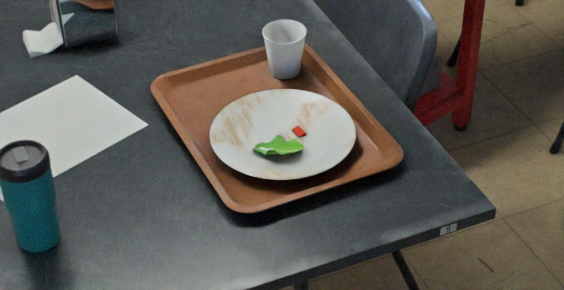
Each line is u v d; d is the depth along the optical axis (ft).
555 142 9.758
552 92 10.540
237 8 7.308
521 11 11.710
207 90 6.556
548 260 8.744
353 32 7.509
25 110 6.442
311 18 7.194
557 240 8.924
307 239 5.537
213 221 5.655
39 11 7.322
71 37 6.876
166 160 6.055
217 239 5.548
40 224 5.380
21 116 6.396
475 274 8.635
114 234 5.590
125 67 6.781
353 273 8.667
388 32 7.096
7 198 5.262
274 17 7.211
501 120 10.205
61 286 5.306
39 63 6.832
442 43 11.248
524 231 9.014
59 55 6.899
